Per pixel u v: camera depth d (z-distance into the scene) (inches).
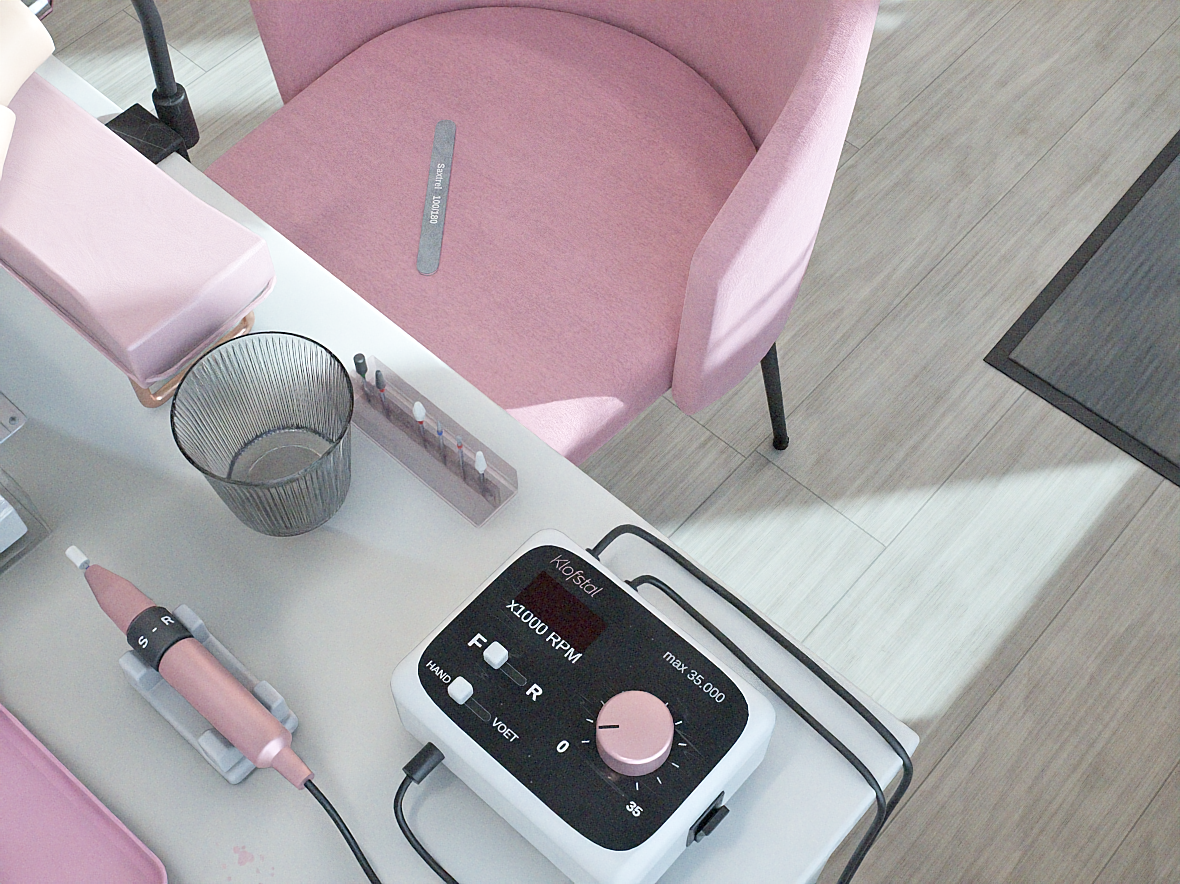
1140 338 70.74
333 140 52.09
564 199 50.68
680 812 24.92
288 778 26.22
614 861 24.40
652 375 47.86
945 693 61.32
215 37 81.42
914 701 61.13
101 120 36.59
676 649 26.38
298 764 26.26
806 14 45.60
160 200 30.31
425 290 48.60
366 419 31.98
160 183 30.55
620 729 24.86
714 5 51.93
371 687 28.73
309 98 53.28
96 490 31.00
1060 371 69.68
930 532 65.34
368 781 27.73
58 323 33.28
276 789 27.63
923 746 60.10
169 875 26.74
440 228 49.76
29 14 30.24
